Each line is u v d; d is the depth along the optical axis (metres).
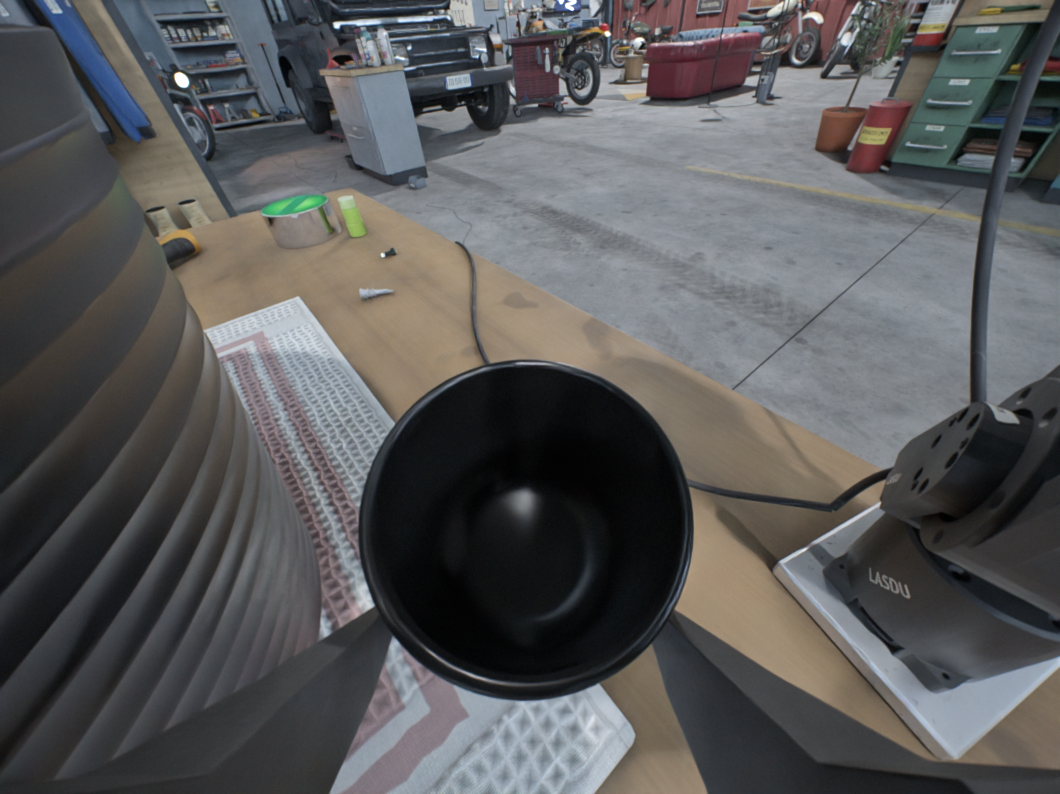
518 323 0.399
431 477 0.141
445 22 4.872
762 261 2.080
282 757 0.065
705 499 0.241
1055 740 0.154
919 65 2.842
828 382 1.386
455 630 0.126
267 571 0.142
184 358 0.112
